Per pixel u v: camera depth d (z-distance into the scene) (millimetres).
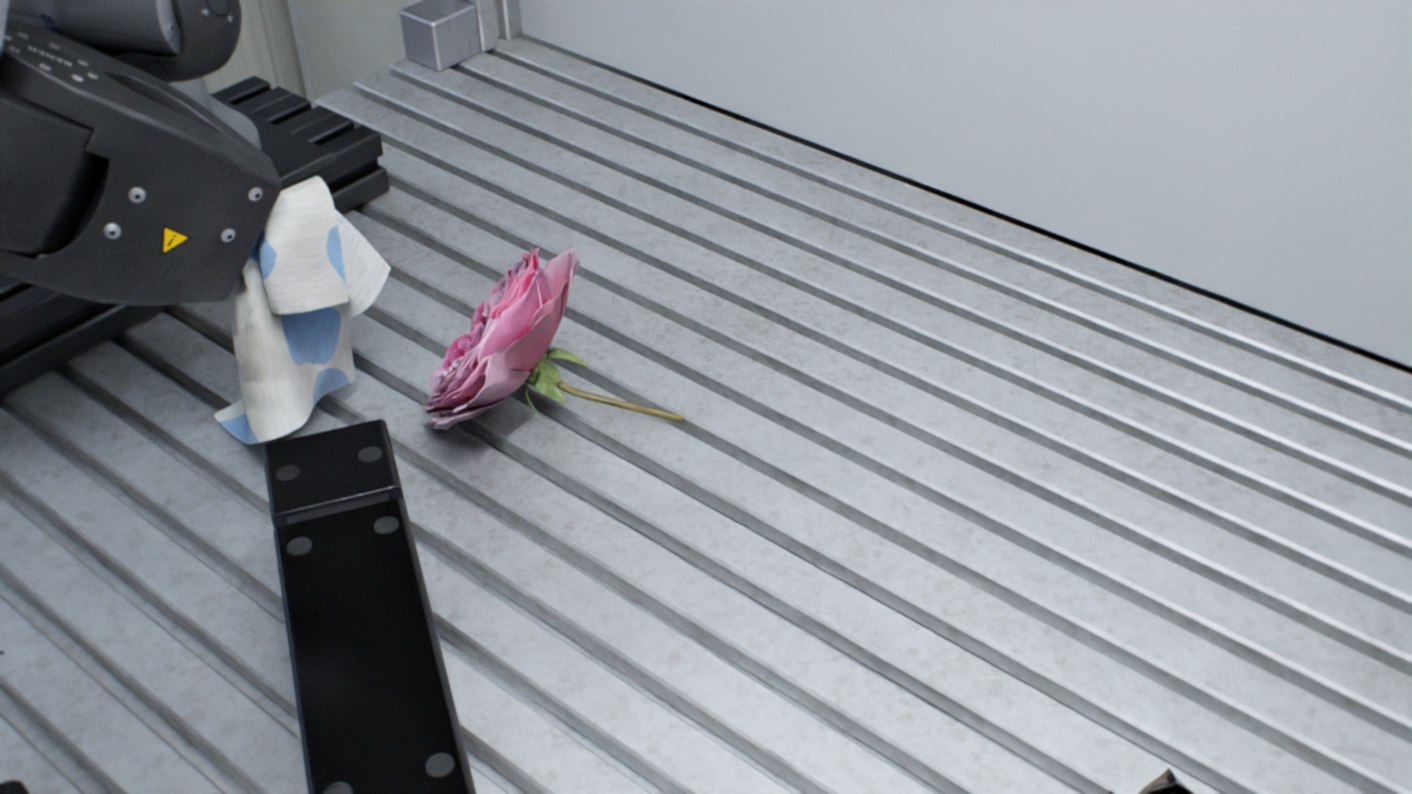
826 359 709
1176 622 582
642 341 723
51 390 693
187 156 547
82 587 590
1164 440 662
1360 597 582
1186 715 535
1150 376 697
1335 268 700
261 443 661
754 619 574
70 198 538
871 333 726
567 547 611
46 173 523
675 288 758
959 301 748
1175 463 647
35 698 544
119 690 562
